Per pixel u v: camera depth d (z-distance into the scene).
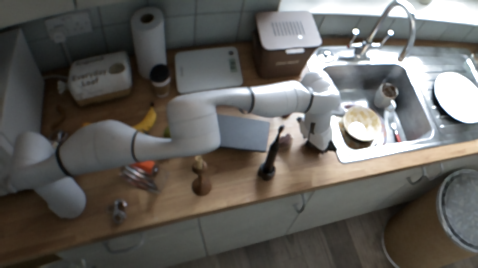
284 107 0.688
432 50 1.605
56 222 0.616
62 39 0.612
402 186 1.682
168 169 0.852
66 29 0.610
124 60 0.753
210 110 0.544
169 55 0.951
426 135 1.449
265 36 0.972
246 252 1.694
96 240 0.684
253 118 1.048
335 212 1.650
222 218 1.053
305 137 1.038
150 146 0.514
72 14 0.593
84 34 0.683
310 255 1.873
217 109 0.992
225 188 0.929
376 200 1.756
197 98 0.520
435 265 1.934
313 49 1.066
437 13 1.495
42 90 0.645
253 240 1.527
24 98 0.524
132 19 0.705
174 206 0.831
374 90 1.565
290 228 1.596
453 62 1.659
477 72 1.715
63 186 0.549
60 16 0.569
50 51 0.635
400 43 1.518
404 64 1.476
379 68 1.439
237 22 1.016
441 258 1.808
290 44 1.010
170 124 0.512
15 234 0.525
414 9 1.424
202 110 0.527
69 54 0.699
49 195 0.511
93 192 0.705
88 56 0.759
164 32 0.880
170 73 0.851
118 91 0.781
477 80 1.700
